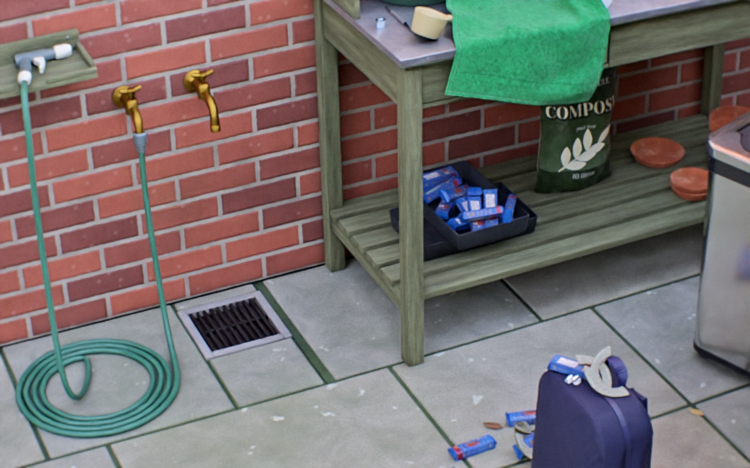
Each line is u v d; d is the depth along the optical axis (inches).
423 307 155.20
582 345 160.44
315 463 145.34
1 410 153.02
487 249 161.97
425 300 168.46
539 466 135.60
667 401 151.78
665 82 184.09
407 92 142.76
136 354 159.93
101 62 152.81
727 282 148.93
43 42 148.56
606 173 172.79
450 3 147.11
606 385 128.12
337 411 152.11
